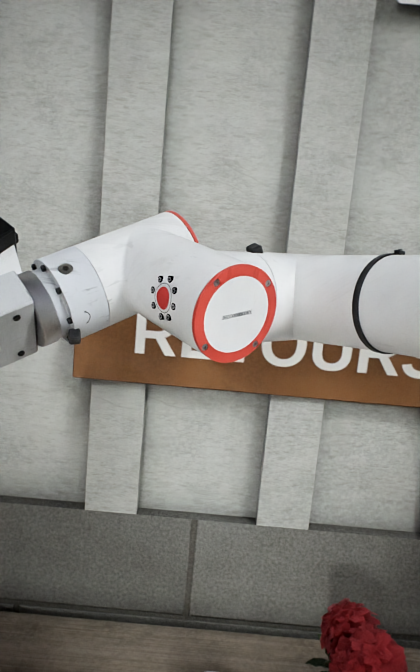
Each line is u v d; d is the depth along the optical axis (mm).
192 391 885
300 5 786
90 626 890
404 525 915
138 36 777
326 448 896
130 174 809
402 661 552
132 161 806
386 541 897
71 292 512
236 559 908
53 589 924
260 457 901
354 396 845
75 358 844
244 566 910
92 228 845
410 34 790
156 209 816
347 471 902
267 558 907
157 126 797
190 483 911
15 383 888
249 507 916
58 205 840
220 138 819
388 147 816
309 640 901
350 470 901
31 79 810
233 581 915
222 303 461
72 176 832
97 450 881
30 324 516
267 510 892
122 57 782
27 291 500
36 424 899
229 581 915
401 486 904
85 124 819
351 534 896
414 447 893
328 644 602
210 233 842
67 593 925
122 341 838
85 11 793
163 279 486
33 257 854
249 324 485
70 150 826
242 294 469
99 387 864
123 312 549
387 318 440
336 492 908
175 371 845
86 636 869
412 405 846
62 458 908
